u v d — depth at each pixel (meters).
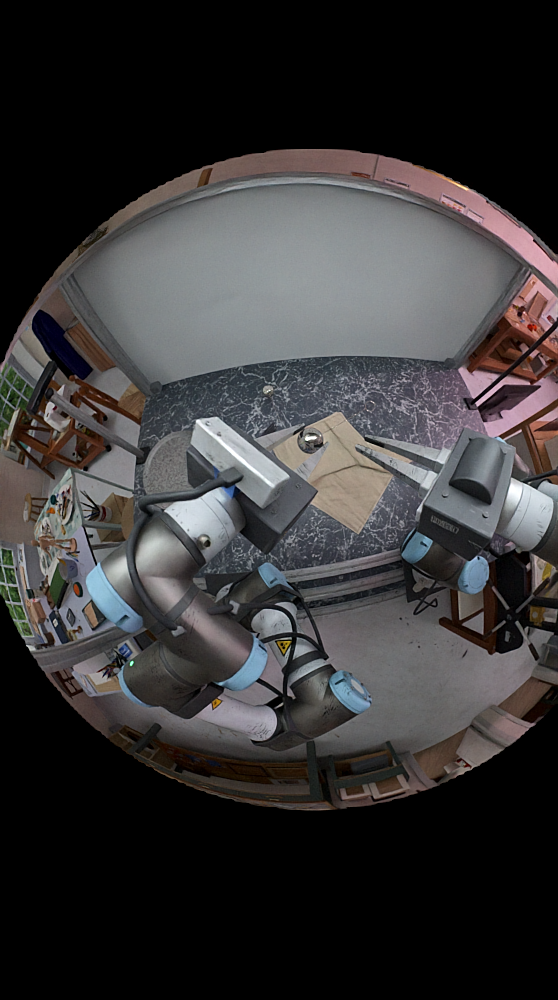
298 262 0.376
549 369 1.690
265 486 0.152
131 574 0.105
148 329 0.443
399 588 0.565
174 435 0.638
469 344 0.667
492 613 0.785
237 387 0.709
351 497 0.633
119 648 0.513
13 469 0.697
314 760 0.698
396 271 0.405
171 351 0.564
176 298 0.386
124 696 0.851
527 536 0.138
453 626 1.137
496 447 0.169
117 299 0.290
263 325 0.574
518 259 0.186
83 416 0.332
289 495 0.216
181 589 0.134
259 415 0.684
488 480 0.153
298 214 0.235
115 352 0.428
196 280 0.357
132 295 0.308
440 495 0.181
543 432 0.988
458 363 0.774
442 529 0.184
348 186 0.141
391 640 1.286
